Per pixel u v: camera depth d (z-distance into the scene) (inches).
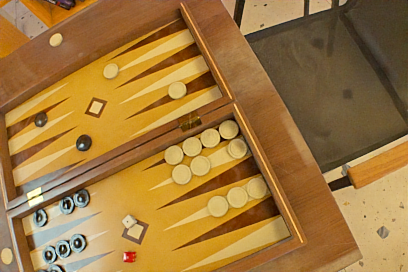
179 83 17.90
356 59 30.31
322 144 27.51
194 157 16.70
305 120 28.50
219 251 15.05
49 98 19.64
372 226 40.03
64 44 21.23
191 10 20.04
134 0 21.26
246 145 16.15
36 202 16.46
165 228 15.83
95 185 17.19
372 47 30.52
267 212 15.22
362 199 41.39
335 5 33.68
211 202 15.62
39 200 16.46
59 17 40.75
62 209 16.87
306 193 15.44
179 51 18.85
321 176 15.55
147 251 15.62
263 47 31.33
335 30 31.46
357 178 18.56
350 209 41.30
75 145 18.18
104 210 16.66
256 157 15.17
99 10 21.61
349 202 41.61
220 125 16.71
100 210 16.70
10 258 16.80
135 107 18.21
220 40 18.93
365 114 28.16
